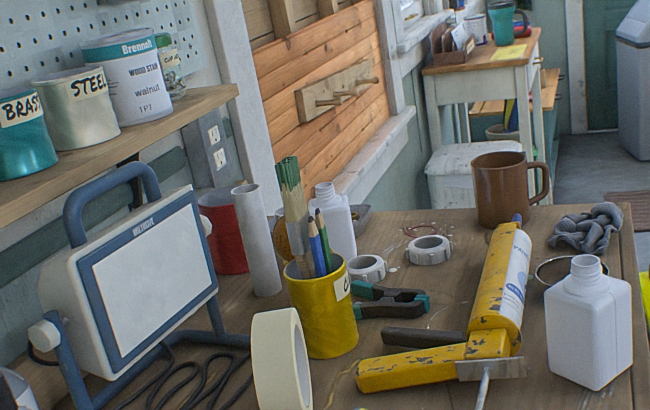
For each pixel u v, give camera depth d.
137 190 0.950
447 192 2.348
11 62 0.744
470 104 3.572
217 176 1.109
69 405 0.786
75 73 0.787
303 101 1.496
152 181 0.723
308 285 0.751
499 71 2.452
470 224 1.063
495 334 0.695
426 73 2.513
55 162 0.697
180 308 0.730
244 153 1.246
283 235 0.829
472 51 2.632
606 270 0.820
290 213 0.743
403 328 0.766
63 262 0.610
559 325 0.658
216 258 1.040
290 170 0.733
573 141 4.210
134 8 0.947
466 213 1.106
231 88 0.961
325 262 0.779
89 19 0.862
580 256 0.654
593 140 4.163
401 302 0.868
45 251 0.801
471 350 0.681
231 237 1.017
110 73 0.792
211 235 1.027
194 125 1.070
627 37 3.597
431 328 0.807
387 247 1.037
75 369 0.642
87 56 0.796
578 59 4.159
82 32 0.849
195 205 0.751
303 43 1.553
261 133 1.298
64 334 0.630
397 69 2.204
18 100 0.654
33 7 0.776
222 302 0.961
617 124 4.257
